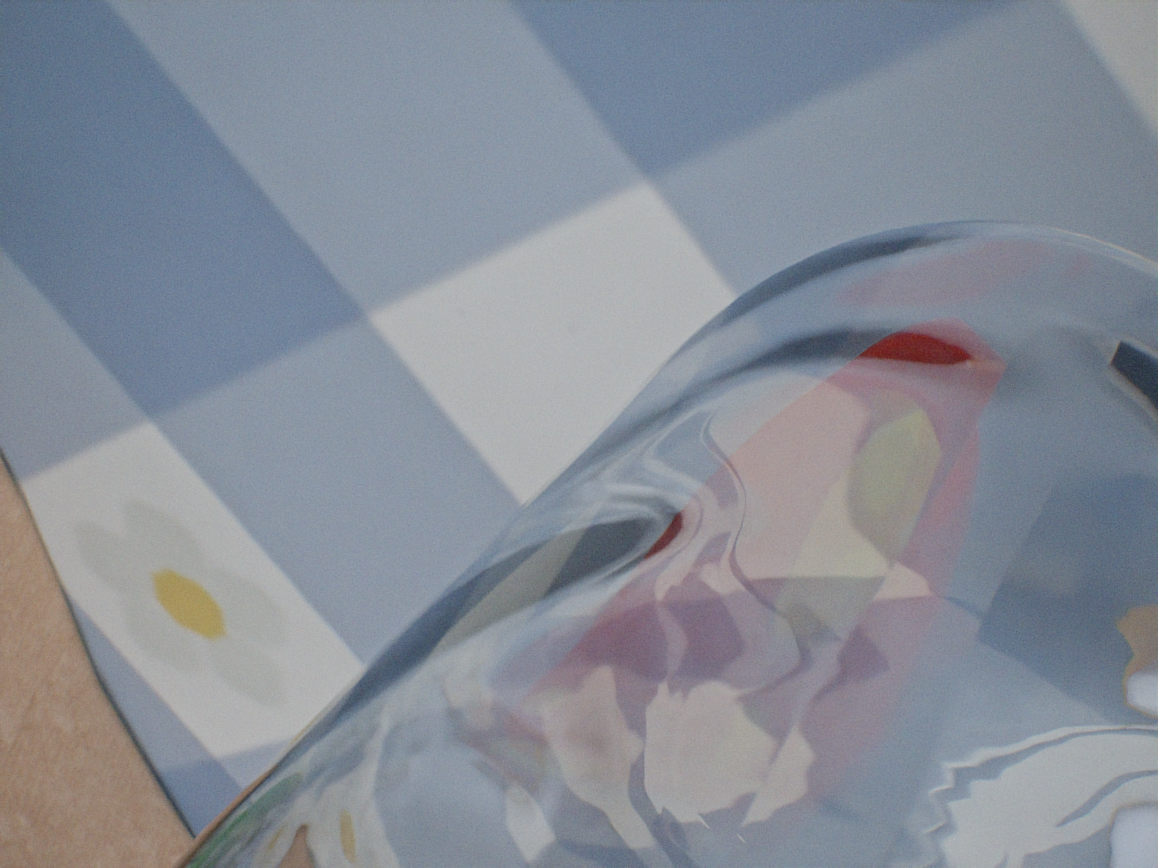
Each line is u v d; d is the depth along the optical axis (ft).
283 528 1.239
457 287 1.041
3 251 1.211
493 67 0.943
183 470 1.254
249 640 1.331
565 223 0.979
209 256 1.122
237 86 1.033
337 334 1.108
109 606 1.391
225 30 1.014
